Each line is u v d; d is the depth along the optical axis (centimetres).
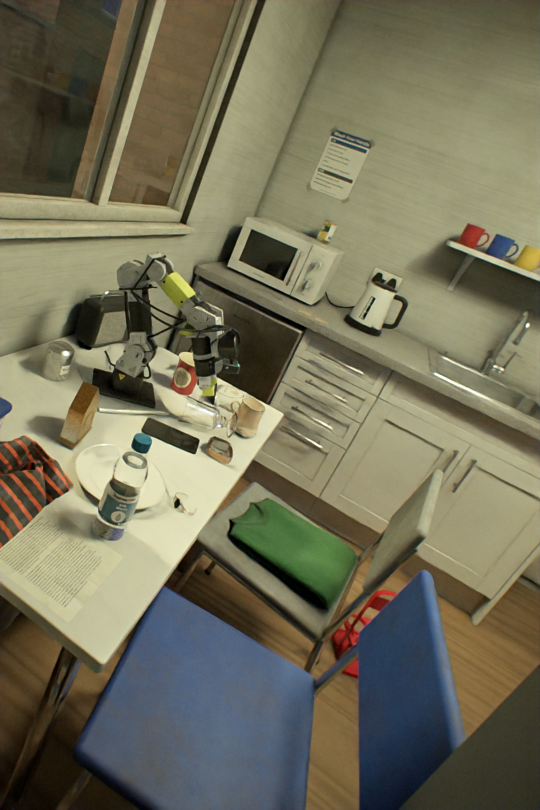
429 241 245.5
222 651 110.0
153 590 84.8
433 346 255.0
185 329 121.0
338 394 224.4
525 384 241.0
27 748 91.7
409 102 236.6
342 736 152.9
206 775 87.3
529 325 213.6
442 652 78.4
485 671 197.4
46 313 146.0
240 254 247.0
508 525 205.6
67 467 105.2
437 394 205.8
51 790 116.7
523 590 256.4
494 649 210.3
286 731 99.1
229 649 111.1
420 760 68.6
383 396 215.3
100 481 104.0
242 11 173.0
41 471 87.9
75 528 91.1
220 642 111.9
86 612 76.8
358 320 232.2
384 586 221.6
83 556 86.1
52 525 89.8
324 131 255.2
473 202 234.2
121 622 77.4
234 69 182.5
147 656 102.9
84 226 139.0
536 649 219.6
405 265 252.5
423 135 237.0
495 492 205.0
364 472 226.9
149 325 134.4
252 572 134.6
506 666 204.0
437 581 228.8
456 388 200.3
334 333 214.7
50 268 137.4
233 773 89.1
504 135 223.8
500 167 226.9
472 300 243.0
